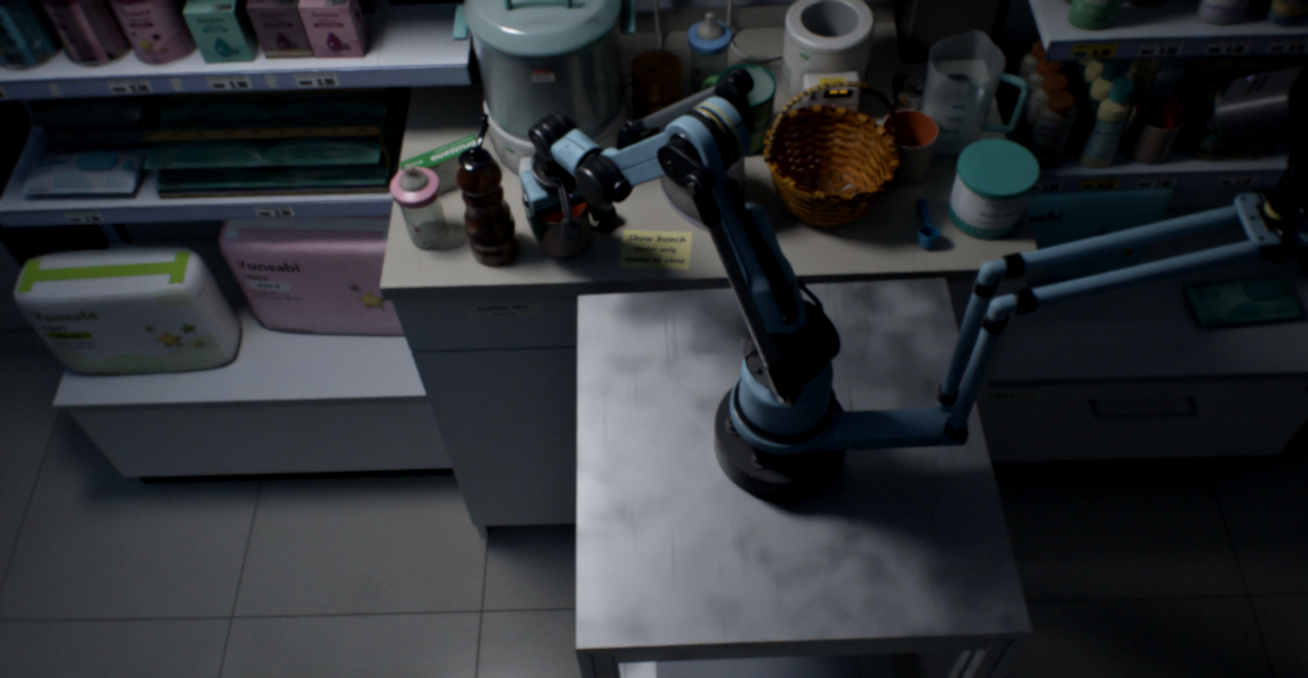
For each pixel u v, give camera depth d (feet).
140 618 7.468
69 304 6.417
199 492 8.007
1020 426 7.144
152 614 7.479
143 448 7.471
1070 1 5.395
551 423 6.352
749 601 4.126
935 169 5.502
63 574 7.679
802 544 4.248
